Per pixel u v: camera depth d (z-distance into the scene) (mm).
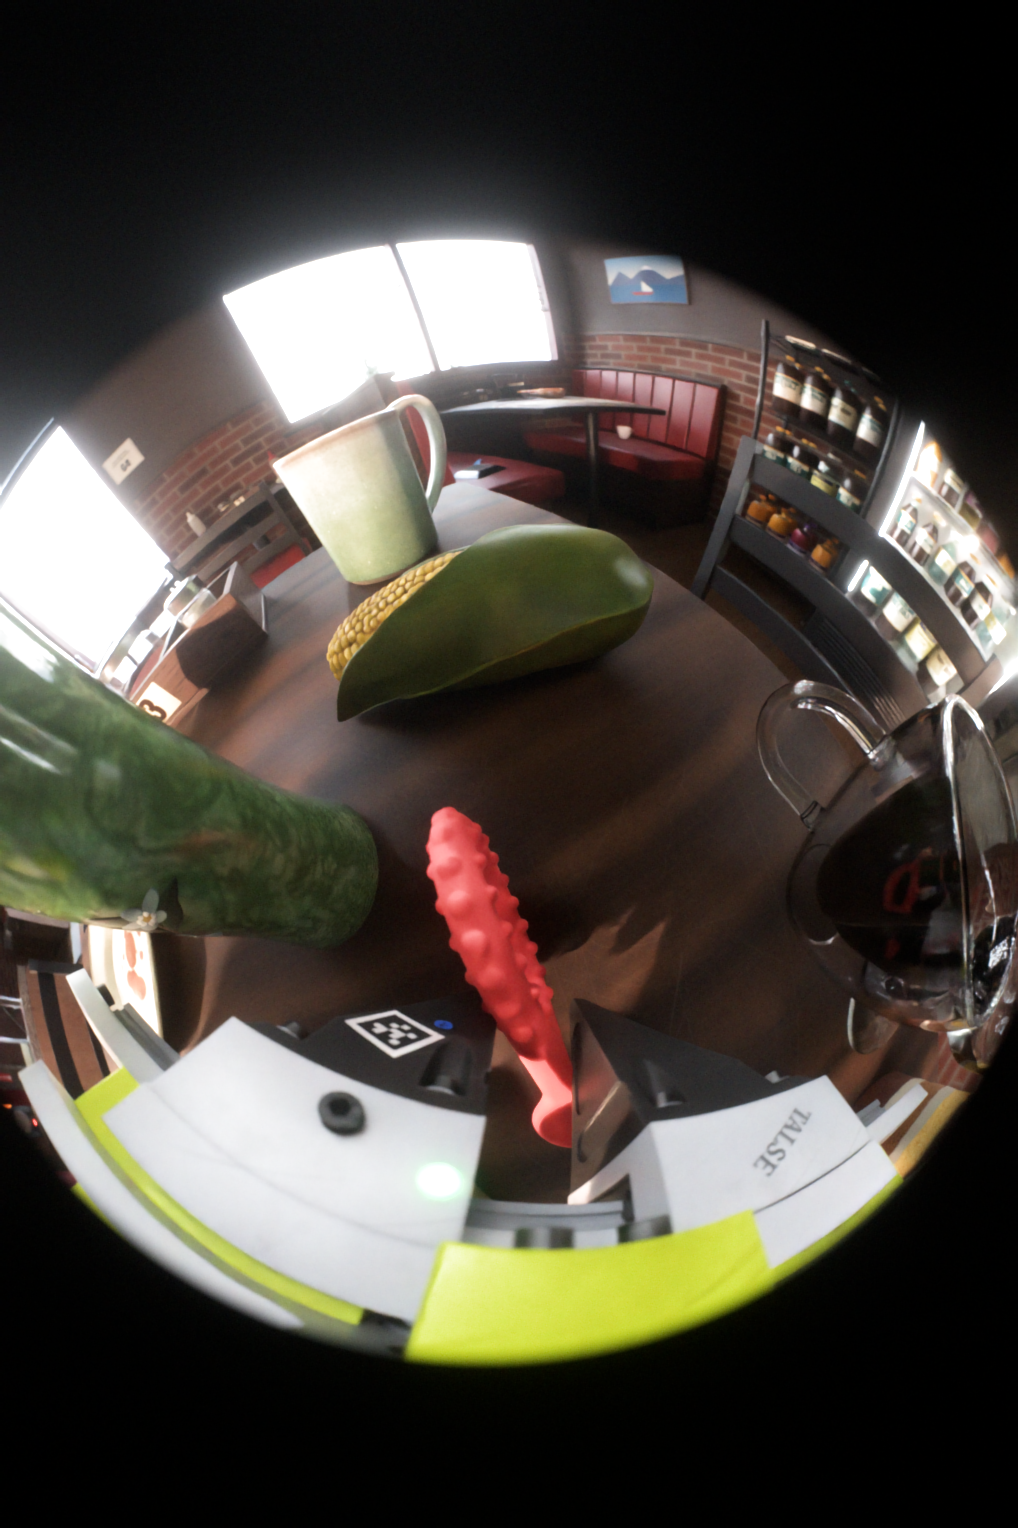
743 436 131
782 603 977
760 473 158
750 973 83
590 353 624
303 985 113
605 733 126
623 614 96
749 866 97
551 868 113
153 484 483
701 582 356
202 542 518
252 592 204
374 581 193
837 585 495
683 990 88
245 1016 111
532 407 581
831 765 98
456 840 72
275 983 115
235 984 117
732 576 304
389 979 109
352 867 110
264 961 119
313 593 214
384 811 132
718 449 759
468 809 126
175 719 199
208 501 809
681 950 93
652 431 909
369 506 136
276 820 81
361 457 105
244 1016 111
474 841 78
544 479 839
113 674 132
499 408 668
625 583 92
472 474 881
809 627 721
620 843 111
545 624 98
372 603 102
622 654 137
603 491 1314
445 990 104
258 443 701
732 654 127
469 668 112
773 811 100
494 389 918
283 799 90
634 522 1318
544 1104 64
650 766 118
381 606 99
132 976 125
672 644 134
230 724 179
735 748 112
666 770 116
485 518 207
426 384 787
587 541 87
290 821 88
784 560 216
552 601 93
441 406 959
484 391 921
